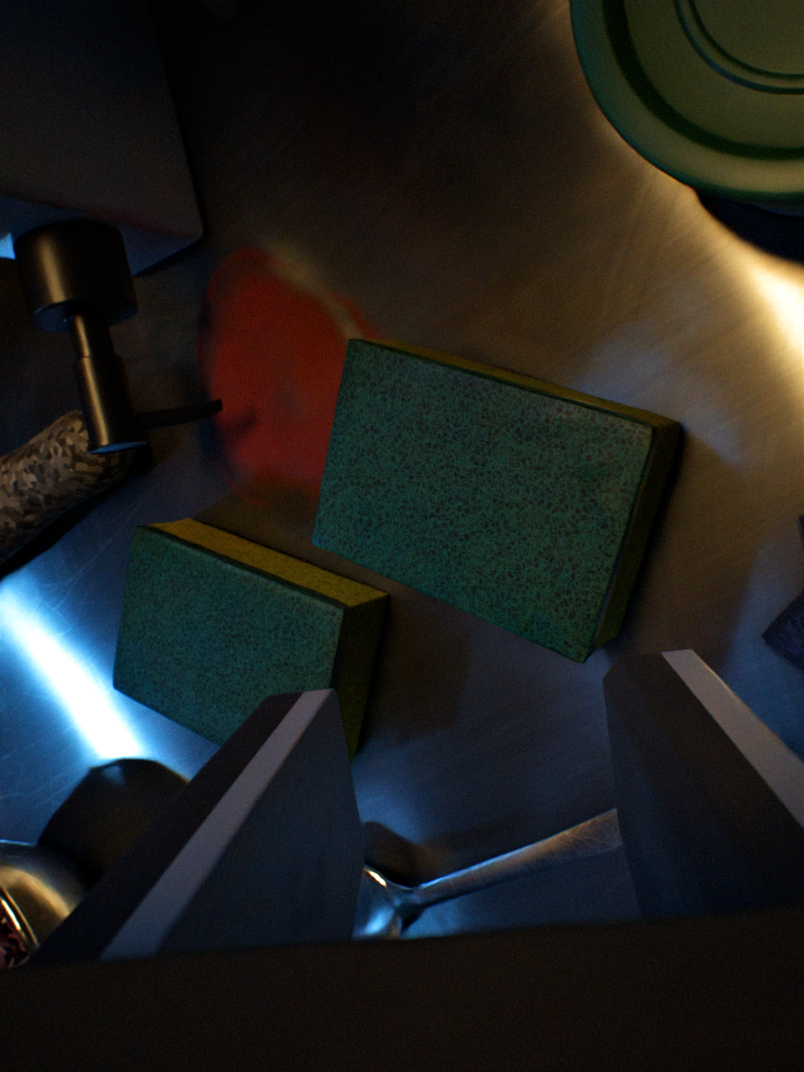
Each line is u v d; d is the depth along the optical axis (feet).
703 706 0.213
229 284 1.047
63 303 0.901
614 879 0.882
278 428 1.033
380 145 0.915
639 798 0.211
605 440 0.715
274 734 0.239
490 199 0.859
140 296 1.127
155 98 1.012
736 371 0.760
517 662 0.909
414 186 0.901
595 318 0.819
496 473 0.774
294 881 0.211
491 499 0.781
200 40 1.023
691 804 0.164
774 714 0.781
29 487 1.124
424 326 0.915
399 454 0.827
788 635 0.755
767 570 0.768
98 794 1.304
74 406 1.222
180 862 0.165
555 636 0.768
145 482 1.167
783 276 0.731
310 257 0.980
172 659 1.026
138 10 1.019
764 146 0.543
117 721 1.260
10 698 1.392
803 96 0.529
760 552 0.769
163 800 1.229
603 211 0.803
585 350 0.828
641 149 0.566
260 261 1.018
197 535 1.045
